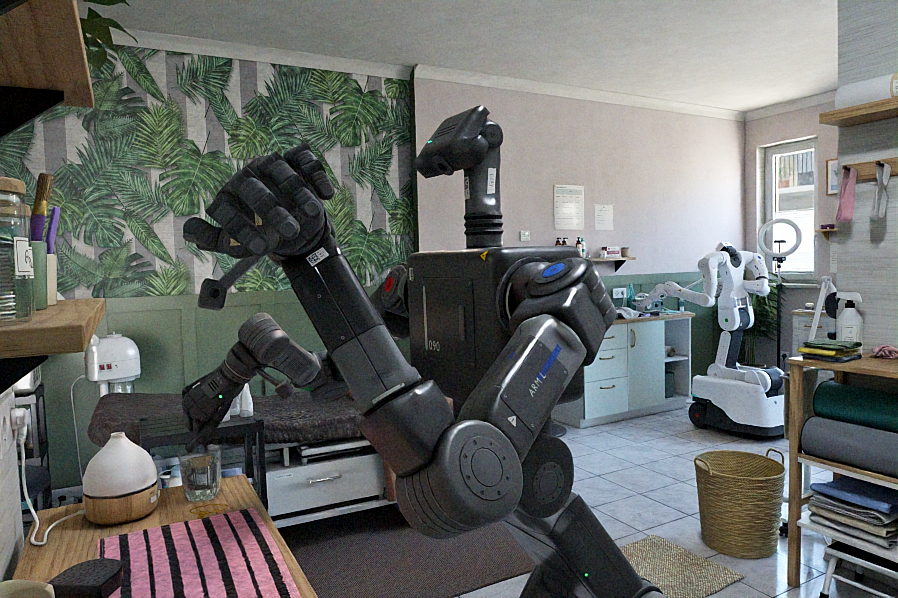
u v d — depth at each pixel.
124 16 3.242
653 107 5.327
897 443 1.965
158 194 3.580
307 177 0.397
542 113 4.774
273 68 3.866
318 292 0.569
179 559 0.873
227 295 3.779
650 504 3.104
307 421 2.541
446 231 4.409
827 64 4.404
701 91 5.074
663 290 4.517
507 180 4.642
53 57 0.687
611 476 3.520
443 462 0.528
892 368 2.000
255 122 3.827
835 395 2.205
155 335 3.602
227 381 1.070
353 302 0.569
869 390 2.145
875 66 2.240
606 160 5.106
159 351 3.616
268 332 1.060
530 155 4.735
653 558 2.533
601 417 4.629
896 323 2.225
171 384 3.654
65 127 3.343
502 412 0.604
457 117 0.967
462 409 0.653
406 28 3.544
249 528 0.973
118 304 3.494
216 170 3.728
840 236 2.388
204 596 0.772
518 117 4.668
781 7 3.359
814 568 2.416
